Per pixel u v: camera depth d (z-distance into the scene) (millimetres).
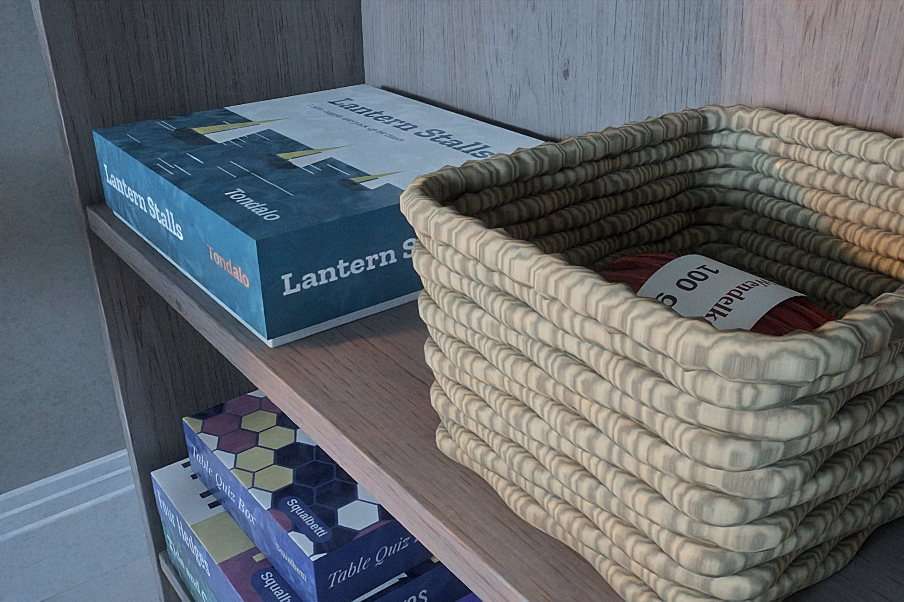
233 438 779
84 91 698
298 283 498
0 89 776
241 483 722
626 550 313
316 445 768
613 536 318
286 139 648
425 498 384
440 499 384
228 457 753
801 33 475
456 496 385
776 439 259
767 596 306
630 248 474
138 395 822
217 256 528
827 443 274
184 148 631
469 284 341
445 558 374
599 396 296
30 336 869
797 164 461
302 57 802
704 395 255
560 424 318
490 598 352
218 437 780
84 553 972
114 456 966
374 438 425
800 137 454
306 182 558
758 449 261
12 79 779
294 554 667
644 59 567
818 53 471
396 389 465
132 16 700
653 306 262
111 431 960
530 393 334
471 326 346
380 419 440
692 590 302
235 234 493
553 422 322
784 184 472
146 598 963
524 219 417
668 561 300
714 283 377
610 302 271
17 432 896
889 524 366
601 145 431
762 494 269
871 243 436
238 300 520
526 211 415
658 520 293
